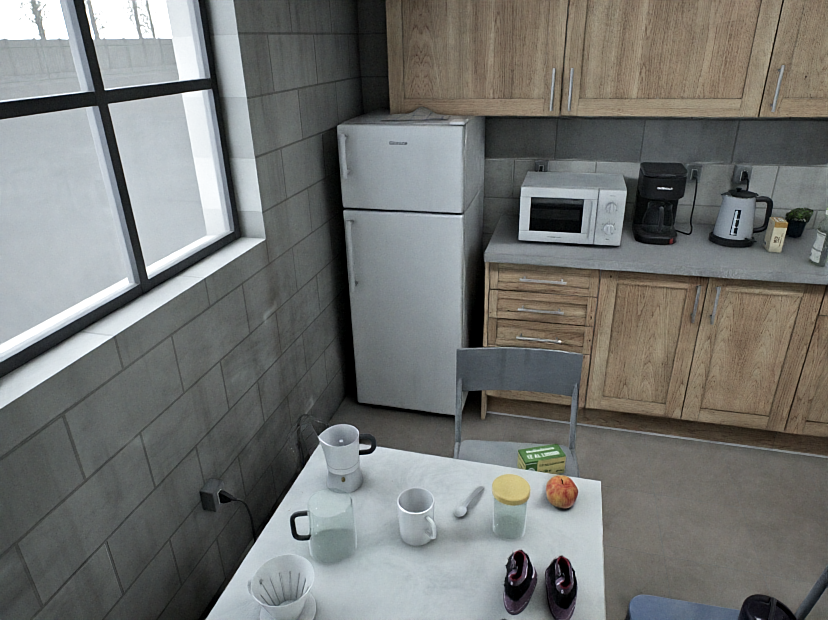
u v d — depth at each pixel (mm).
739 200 2452
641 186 2546
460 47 2490
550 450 1894
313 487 1448
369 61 2930
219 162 2052
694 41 2260
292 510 1379
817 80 2208
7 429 1204
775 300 2336
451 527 1318
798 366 2411
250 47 1961
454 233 2508
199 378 1842
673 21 2251
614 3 2278
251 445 2202
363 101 3020
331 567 1226
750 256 2405
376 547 1272
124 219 1616
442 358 2783
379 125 2409
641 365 2601
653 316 2494
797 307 2324
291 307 2430
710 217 2808
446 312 2675
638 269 2381
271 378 2312
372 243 2630
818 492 2415
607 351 2608
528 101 2500
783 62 2206
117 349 1486
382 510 1371
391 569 1218
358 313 2803
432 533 1234
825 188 2631
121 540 1561
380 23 2842
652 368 2593
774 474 2520
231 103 1987
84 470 1415
